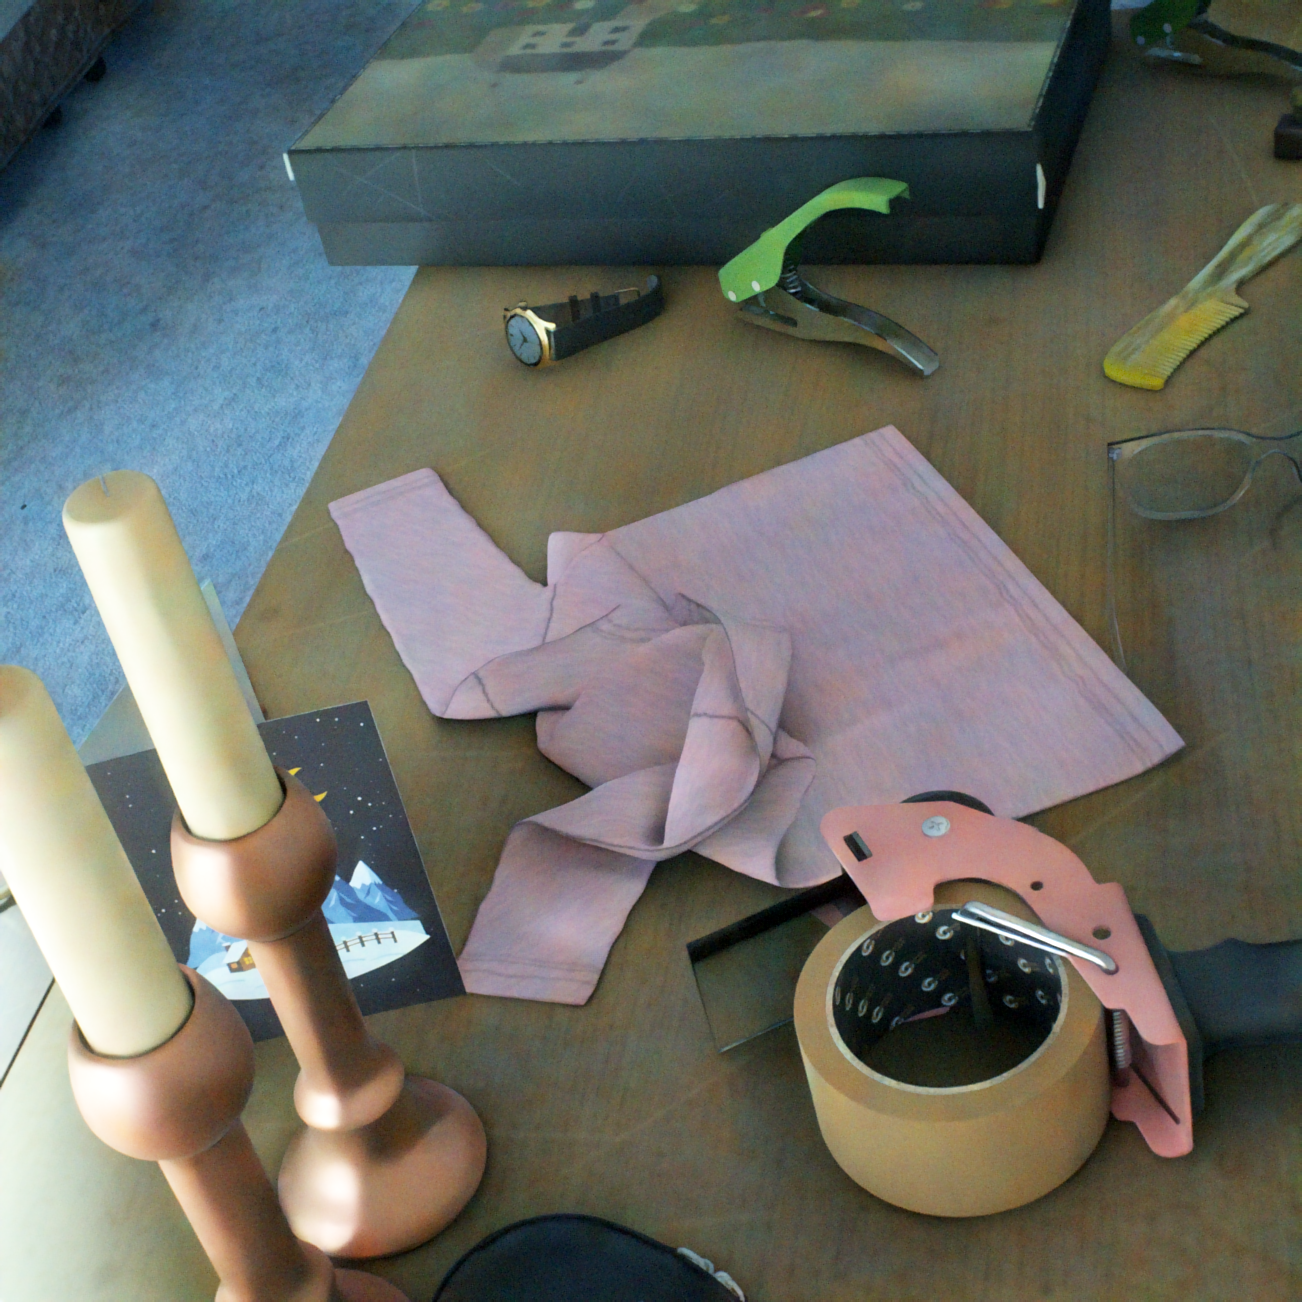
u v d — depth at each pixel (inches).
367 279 111.56
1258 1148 26.11
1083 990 25.75
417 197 47.79
